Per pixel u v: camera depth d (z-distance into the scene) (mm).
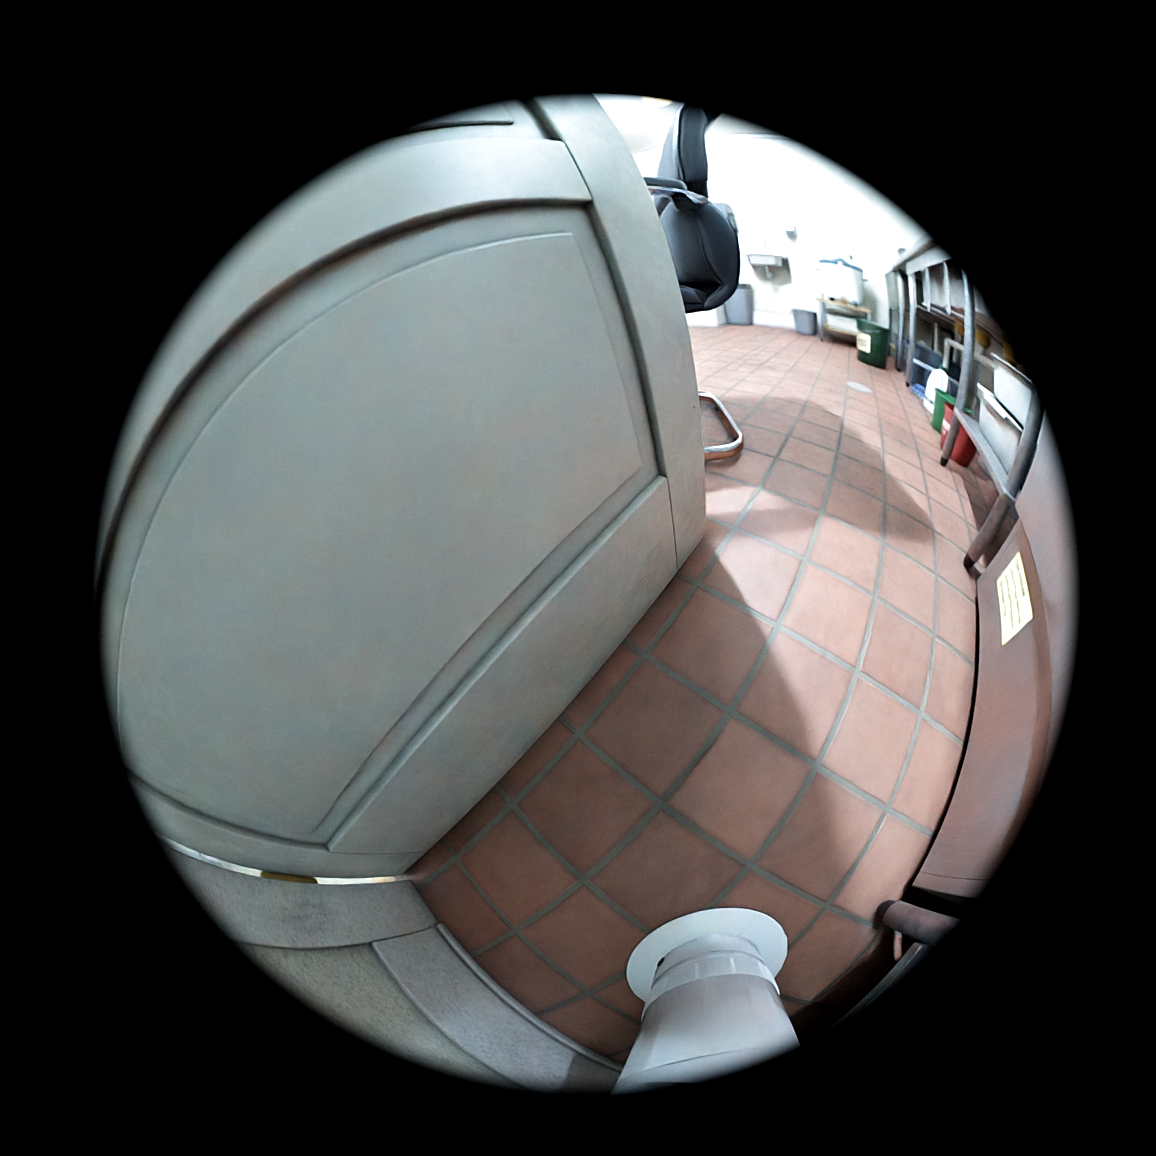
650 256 162
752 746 328
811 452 603
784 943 129
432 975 127
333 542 135
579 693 454
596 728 413
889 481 466
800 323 1448
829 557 434
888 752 230
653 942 195
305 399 85
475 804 373
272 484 91
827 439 616
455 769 302
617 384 237
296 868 133
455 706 263
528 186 62
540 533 259
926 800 148
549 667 351
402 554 175
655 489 350
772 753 312
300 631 133
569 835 328
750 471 622
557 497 254
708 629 447
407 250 69
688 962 134
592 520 310
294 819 142
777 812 263
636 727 397
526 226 98
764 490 574
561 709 423
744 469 632
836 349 1181
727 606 457
